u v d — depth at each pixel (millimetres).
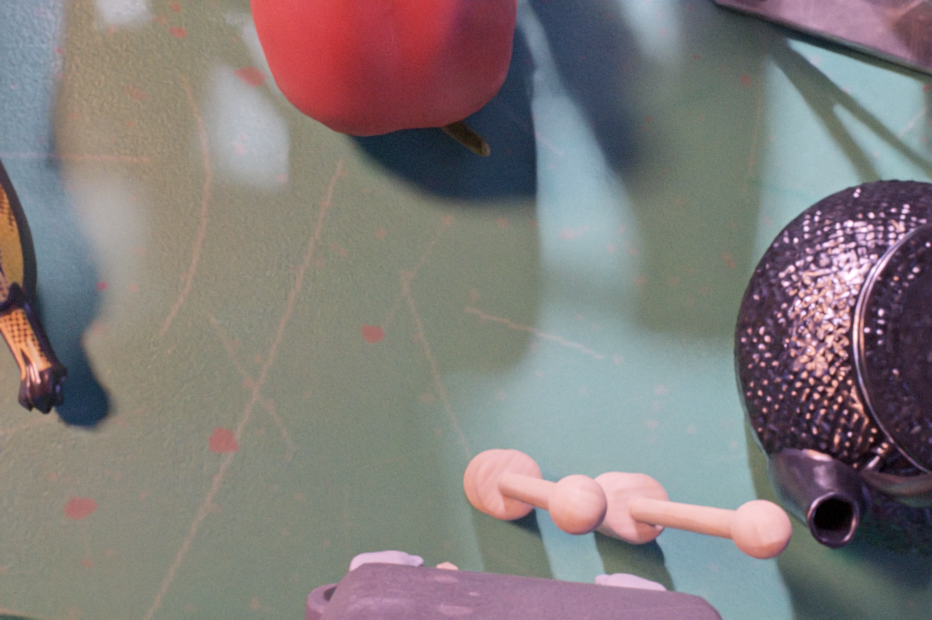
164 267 290
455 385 298
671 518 239
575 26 325
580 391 303
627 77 325
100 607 271
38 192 288
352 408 291
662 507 247
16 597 268
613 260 313
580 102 321
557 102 319
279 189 300
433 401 296
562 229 312
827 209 286
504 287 305
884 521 268
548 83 320
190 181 296
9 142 289
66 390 280
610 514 272
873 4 339
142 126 297
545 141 316
